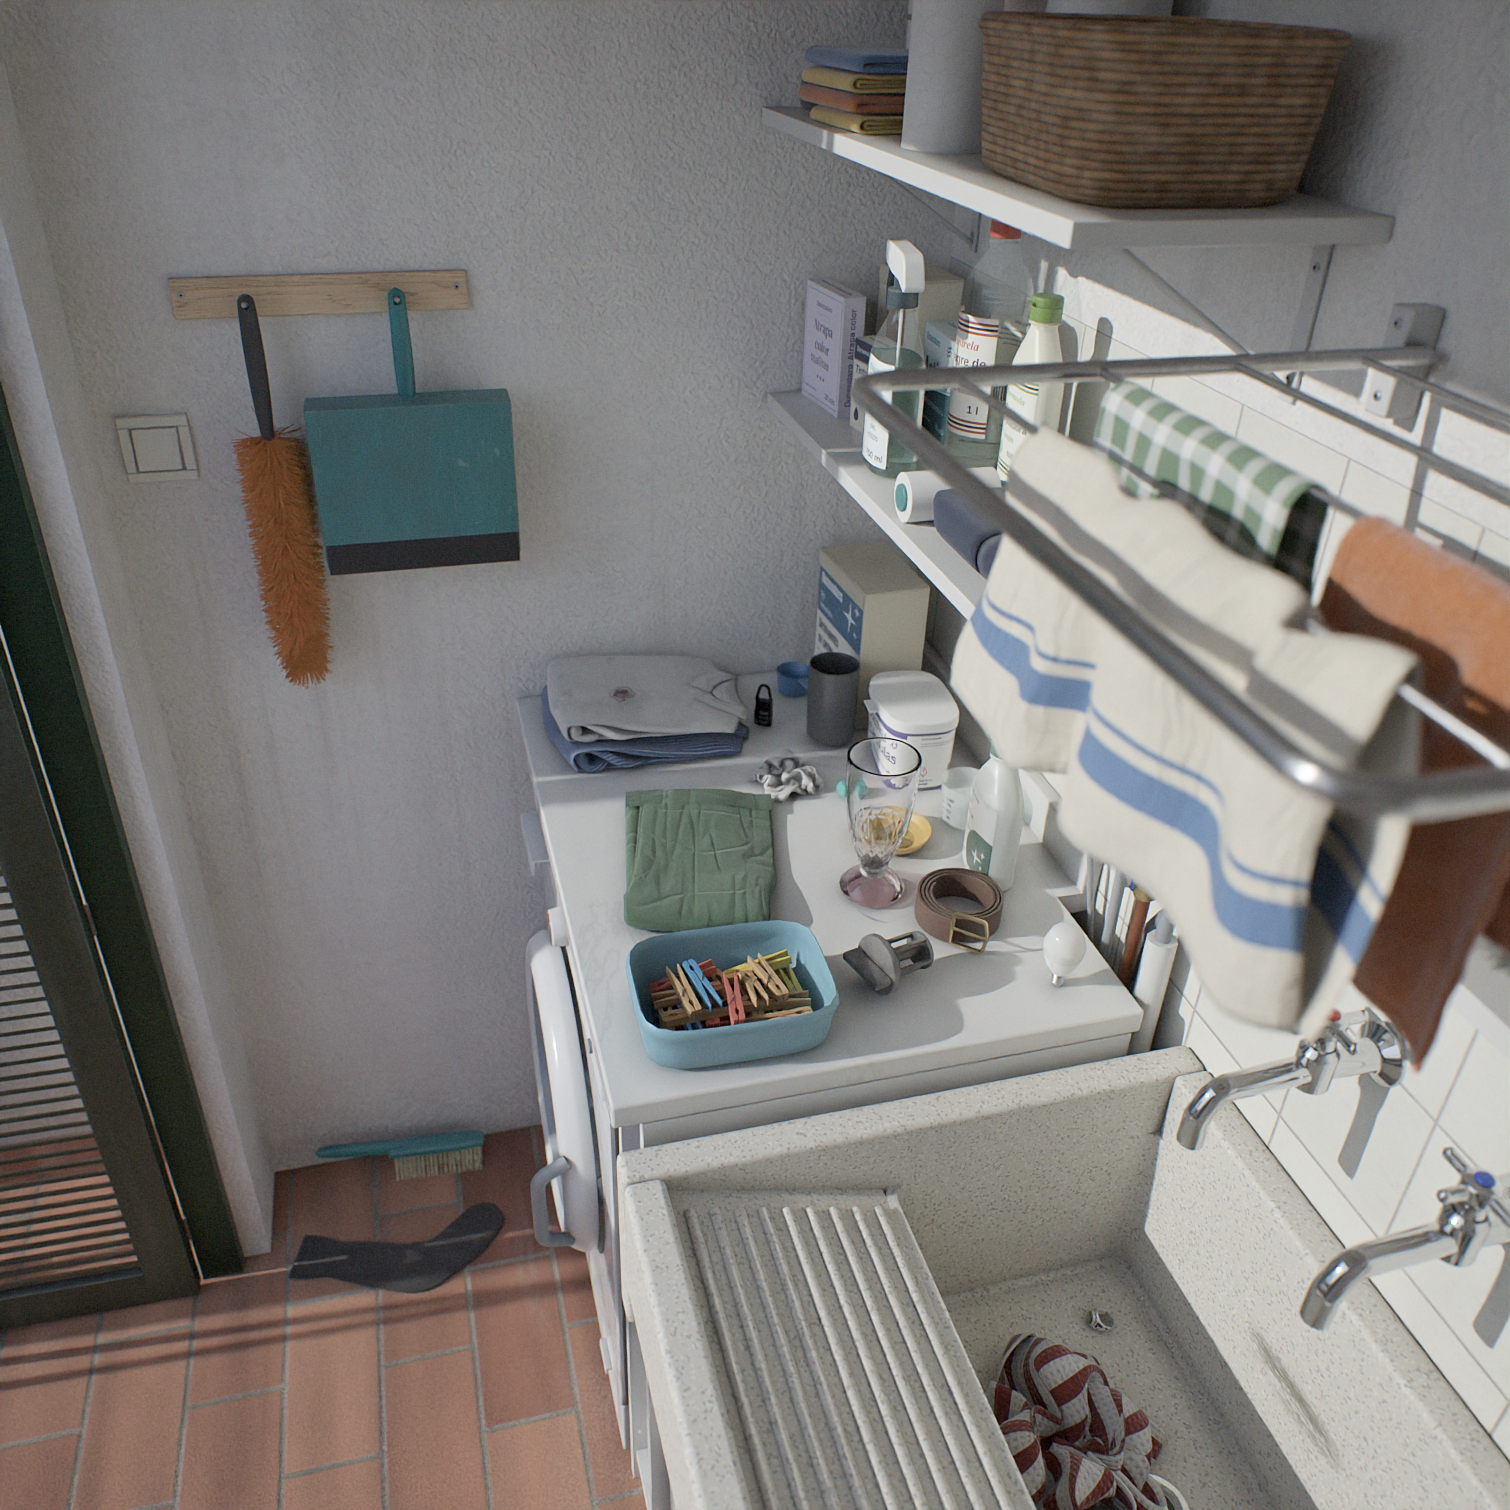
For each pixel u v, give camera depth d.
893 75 1.300
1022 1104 1.287
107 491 1.587
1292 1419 1.186
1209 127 0.915
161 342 1.517
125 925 1.682
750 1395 1.046
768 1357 1.082
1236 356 0.880
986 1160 1.316
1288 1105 1.211
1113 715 0.642
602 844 1.573
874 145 1.242
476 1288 2.058
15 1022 2.065
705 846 1.545
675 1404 1.009
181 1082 1.839
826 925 1.452
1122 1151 1.370
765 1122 1.279
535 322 1.617
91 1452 1.813
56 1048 2.111
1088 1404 1.276
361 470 1.573
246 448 1.538
